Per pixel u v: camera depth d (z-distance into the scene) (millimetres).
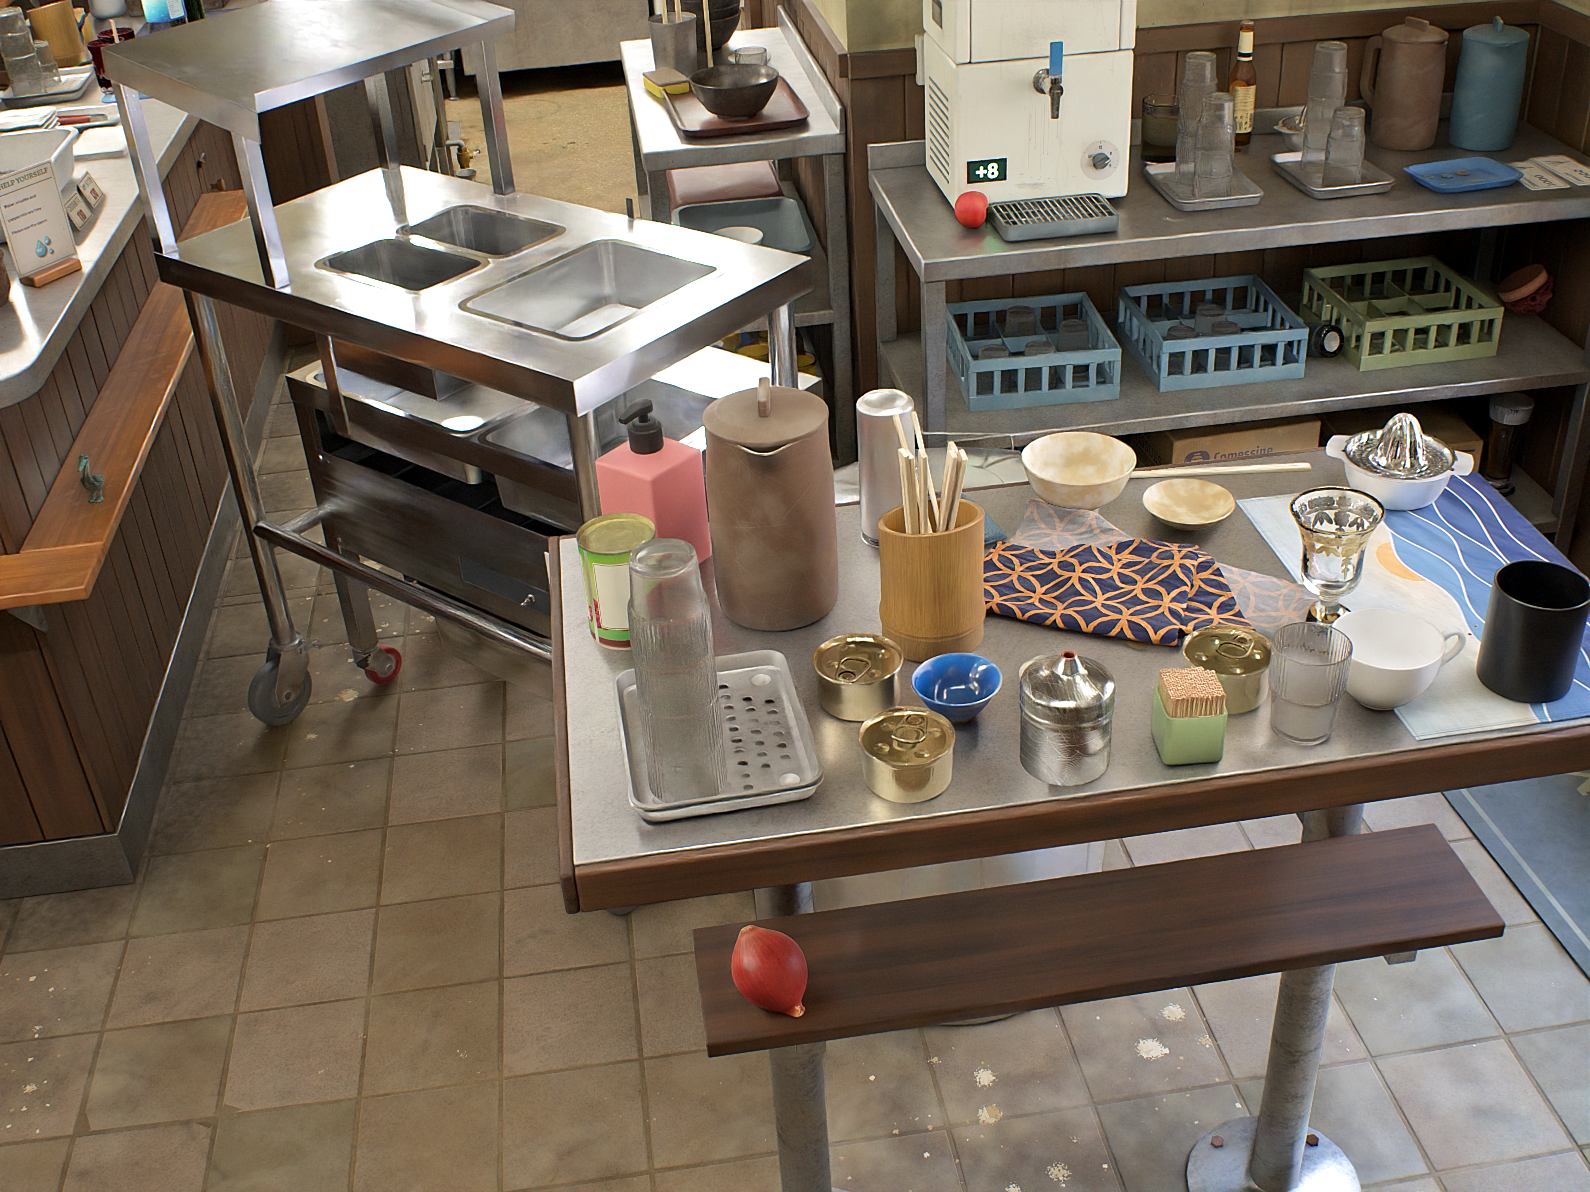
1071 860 2249
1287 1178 2064
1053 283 3325
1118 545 1684
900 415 1642
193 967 2559
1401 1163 2130
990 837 1364
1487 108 3014
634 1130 2250
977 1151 2189
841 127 3139
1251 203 2863
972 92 2761
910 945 1653
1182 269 3349
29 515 2465
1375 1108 2208
